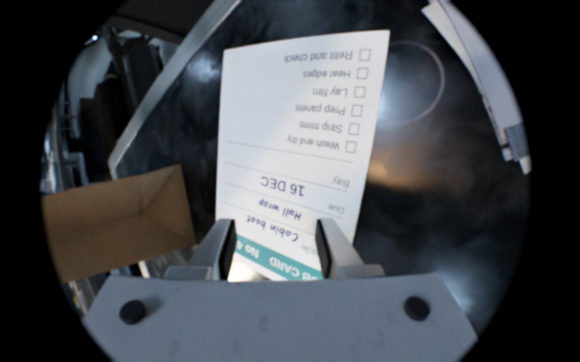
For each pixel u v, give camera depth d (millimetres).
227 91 200
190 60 226
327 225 110
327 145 156
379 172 141
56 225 164
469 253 118
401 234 139
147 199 235
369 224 150
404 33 119
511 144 92
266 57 172
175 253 303
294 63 160
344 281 56
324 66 148
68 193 162
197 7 974
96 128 1684
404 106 127
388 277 57
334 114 150
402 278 56
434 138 121
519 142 89
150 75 1502
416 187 130
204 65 214
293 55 159
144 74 1460
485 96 97
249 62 182
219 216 233
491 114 99
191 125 239
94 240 190
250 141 194
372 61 131
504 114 91
